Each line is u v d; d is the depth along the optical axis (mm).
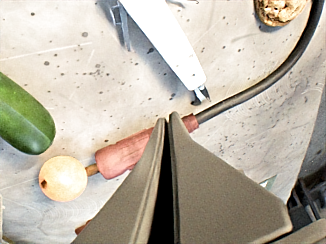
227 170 63
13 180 407
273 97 356
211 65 314
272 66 323
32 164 388
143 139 344
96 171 365
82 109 337
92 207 467
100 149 368
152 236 66
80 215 481
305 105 377
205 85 330
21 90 285
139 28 283
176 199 66
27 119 274
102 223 73
